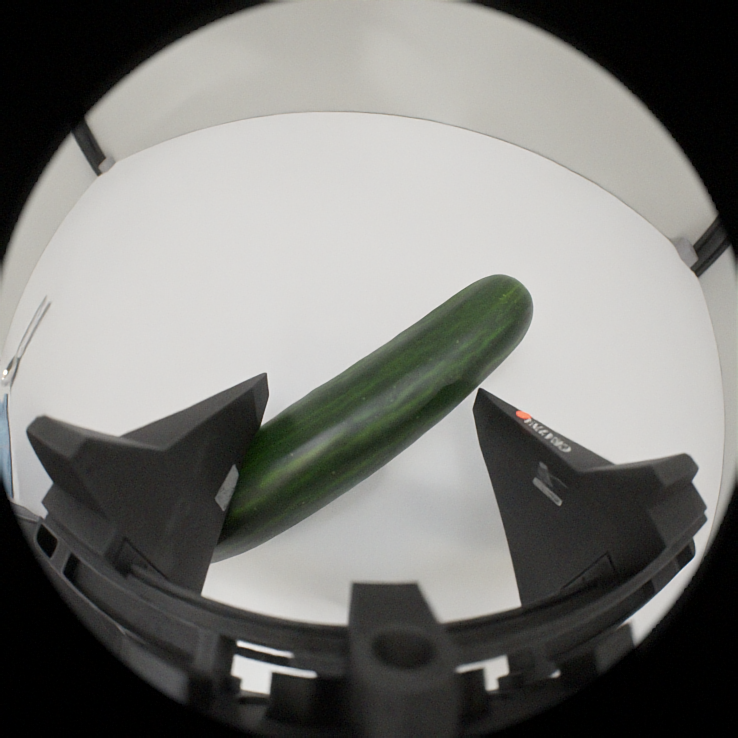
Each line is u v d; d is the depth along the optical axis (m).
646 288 0.151
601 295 0.146
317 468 0.081
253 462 0.083
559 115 0.144
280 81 0.183
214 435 0.067
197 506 0.059
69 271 0.172
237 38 0.104
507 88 0.144
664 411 0.119
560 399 0.125
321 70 0.169
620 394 0.125
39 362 0.138
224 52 0.122
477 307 0.101
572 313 0.141
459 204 0.167
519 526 0.069
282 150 0.196
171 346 0.137
